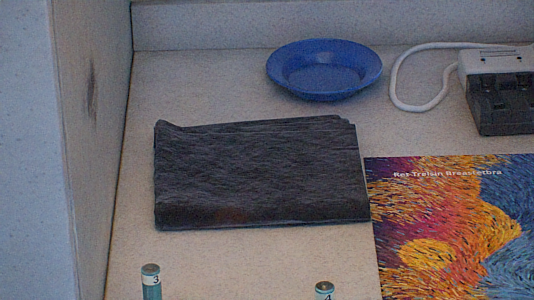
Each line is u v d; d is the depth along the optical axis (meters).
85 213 1.102
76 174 1.053
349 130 1.388
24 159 0.992
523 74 1.444
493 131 1.396
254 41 1.552
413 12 1.539
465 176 1.343
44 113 0.976
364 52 1.506
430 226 1.278
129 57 1.523
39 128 0.981
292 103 1.460
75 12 1.071
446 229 1.274
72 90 1.042
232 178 1.323
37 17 0.942
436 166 1.358
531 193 1.317
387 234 1.269
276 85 1.491
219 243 1.265
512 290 1.200
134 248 1.261
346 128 1.391
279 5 1.533
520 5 1.537
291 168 1.335
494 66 1.450
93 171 1.163
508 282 1.209
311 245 1.260
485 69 1.447
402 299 1.193
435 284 1.209
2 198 1.007
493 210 1.296
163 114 1.447
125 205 1.316
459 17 1.542
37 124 0.979
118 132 1.382
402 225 1.280
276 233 1.275
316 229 1.279
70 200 1.032
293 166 1.338
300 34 1.549
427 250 1.249
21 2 0.937
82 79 1.104
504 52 1.473
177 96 1.476
